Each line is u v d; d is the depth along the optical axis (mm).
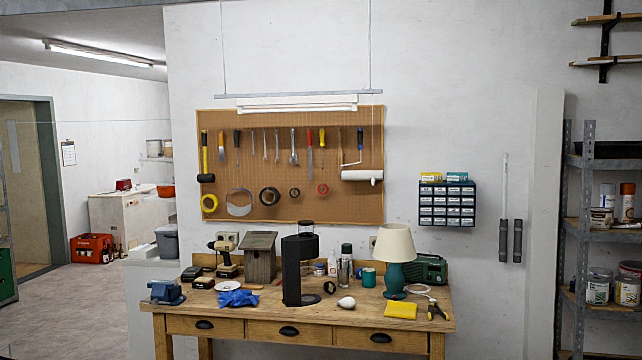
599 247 2493
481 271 2638
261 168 2797
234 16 2724
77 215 6243
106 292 5033
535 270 2480
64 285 5286
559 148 2373
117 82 7056
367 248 2755
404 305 2257
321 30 2633
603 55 2349
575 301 2246
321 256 2822
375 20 2565
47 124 5808
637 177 2409
